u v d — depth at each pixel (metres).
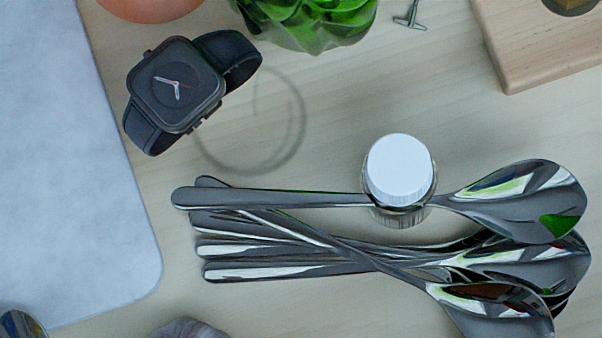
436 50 0.722
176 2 0.692
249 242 0.701
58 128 0.707
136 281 0.699
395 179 0.624
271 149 0.716
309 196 0.653
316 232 0.687
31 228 0.701
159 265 0.700
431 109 0.718
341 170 0.714
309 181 0.714
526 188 0.662
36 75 0.710
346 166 0.715
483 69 0.721
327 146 0.716
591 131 0.717
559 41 0.698
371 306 0.707
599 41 0.698
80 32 0.713
